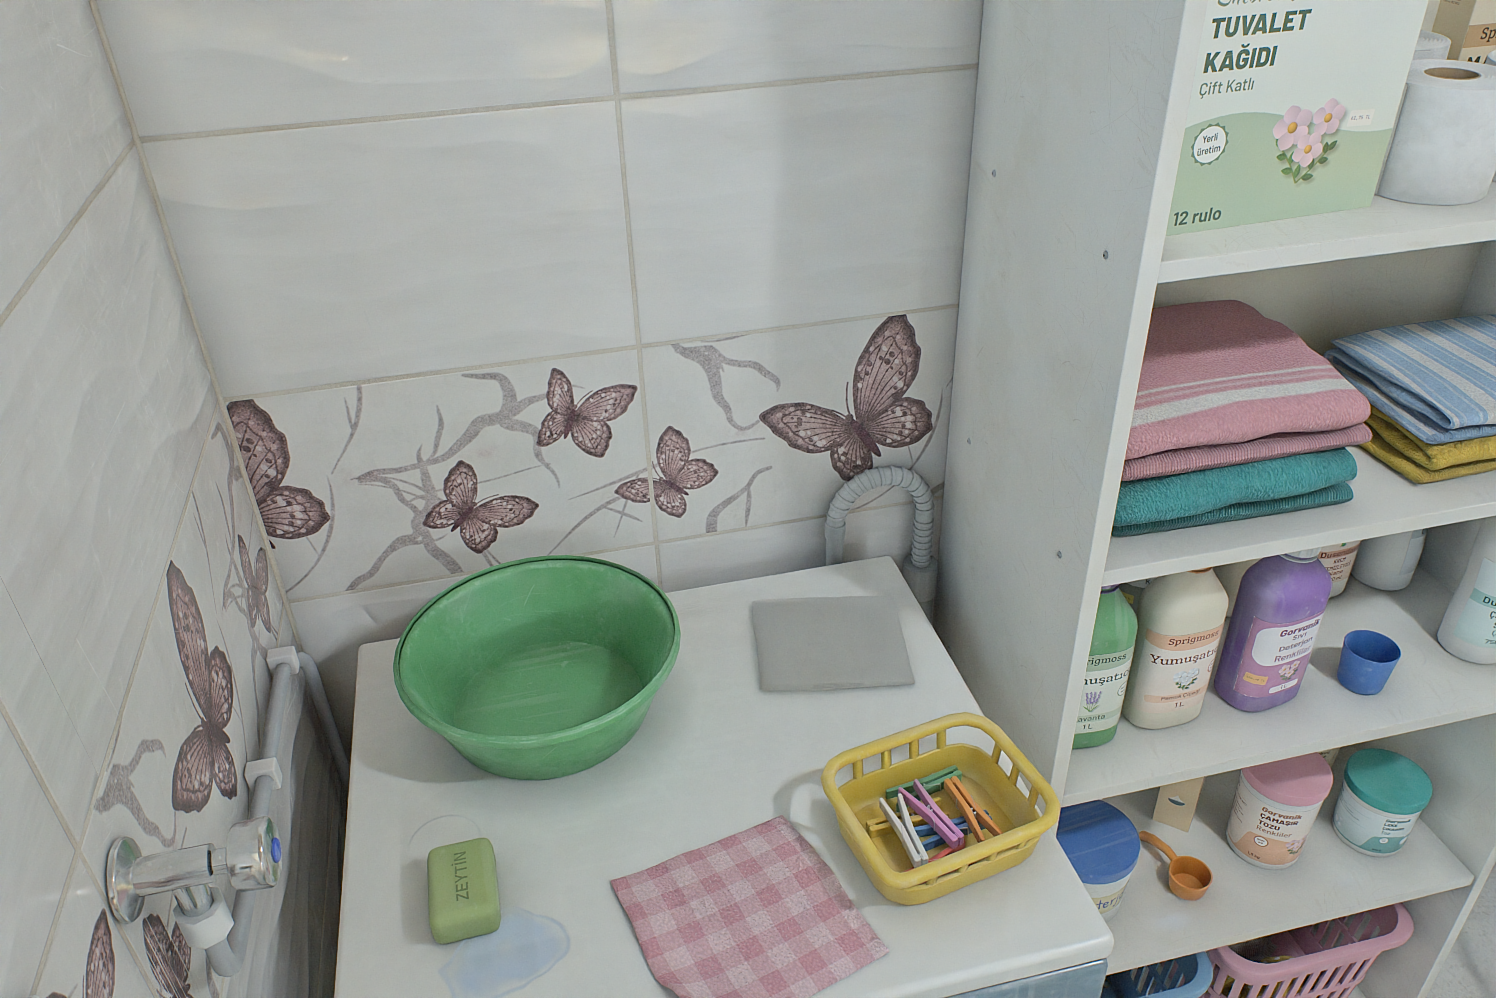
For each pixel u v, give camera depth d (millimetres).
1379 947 1579
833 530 1315
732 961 886
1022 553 1168
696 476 1276
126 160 930
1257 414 1034
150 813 765
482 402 1167
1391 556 1452
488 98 1010
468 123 1017
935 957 887
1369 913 1683
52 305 732
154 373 917
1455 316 1401
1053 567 1101
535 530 1265
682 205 1104
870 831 975
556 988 874
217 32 933
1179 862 1520
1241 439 1039
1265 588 1222
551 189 1066
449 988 876
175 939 774
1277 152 910
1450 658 1372
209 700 928
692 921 917
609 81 1027
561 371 1169
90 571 727
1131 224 874
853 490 1293
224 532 1048
